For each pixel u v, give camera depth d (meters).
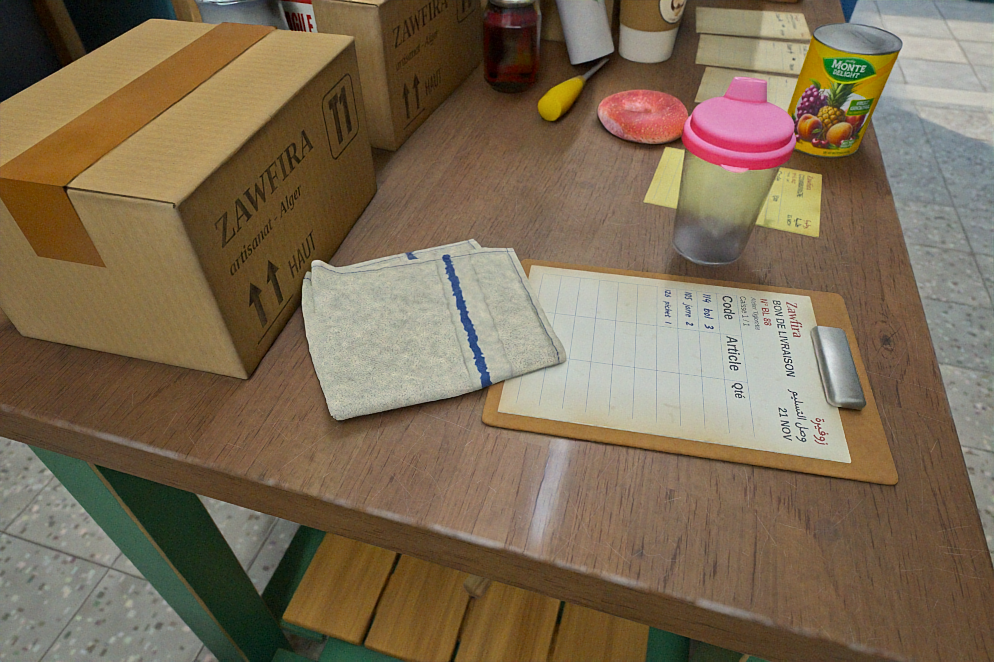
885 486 0.364
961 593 0.320
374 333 0.443
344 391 0.396
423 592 0.924
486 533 0.344
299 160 0.441
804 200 0.572
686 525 0.347
